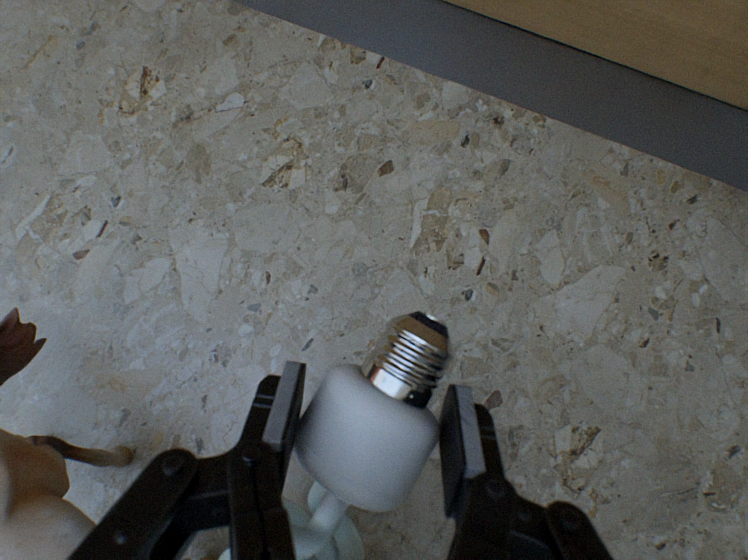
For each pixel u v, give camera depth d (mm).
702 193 321
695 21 296
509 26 352
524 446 279
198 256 303
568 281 304
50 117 324
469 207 315
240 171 317
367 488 158
